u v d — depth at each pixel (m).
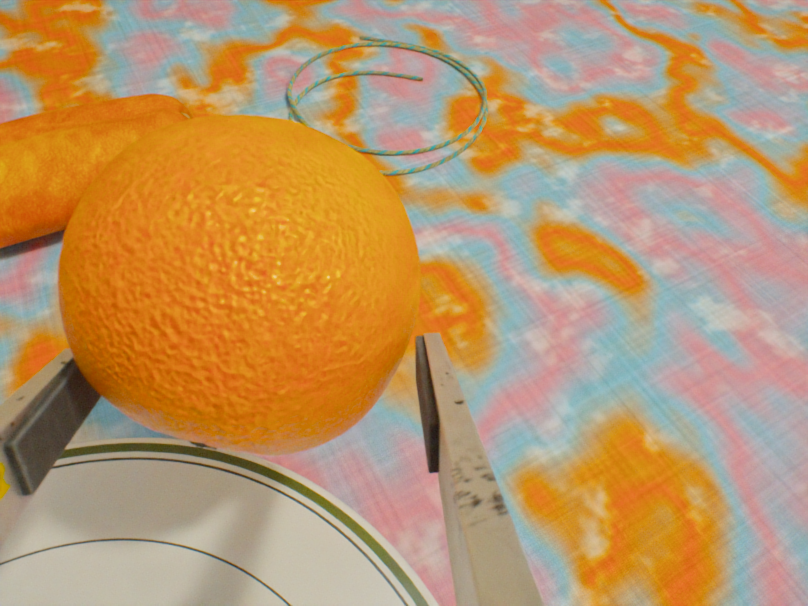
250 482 0.214
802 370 0.283
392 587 0.195
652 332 0.292
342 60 0.427
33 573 0.198
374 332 0.107
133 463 0.216
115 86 0.393
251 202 0.096
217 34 0.440
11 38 0.422
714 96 0.424
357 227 0.106
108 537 0.204
